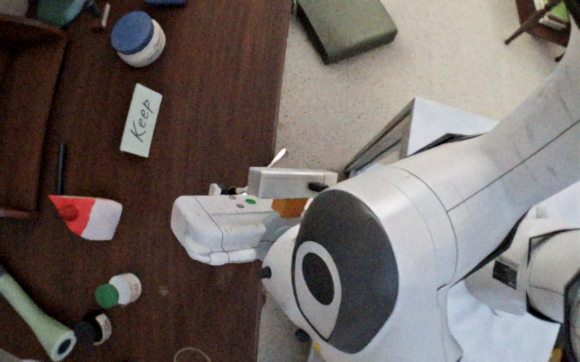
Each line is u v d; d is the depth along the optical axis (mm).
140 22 475
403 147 547
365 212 181
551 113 160
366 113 1291
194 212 329
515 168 200
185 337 500
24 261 508
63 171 521
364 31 1207
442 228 186
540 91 166
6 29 439
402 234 176
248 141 524
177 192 518
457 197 200
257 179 319
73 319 501
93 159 522
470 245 198
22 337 496
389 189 194
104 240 512
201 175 520
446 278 192
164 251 511
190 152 522
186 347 499
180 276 508
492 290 433
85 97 531
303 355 1222
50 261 508
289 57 1308
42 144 508
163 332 501
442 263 185
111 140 524
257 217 362
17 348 493
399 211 182
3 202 492
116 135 525
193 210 332
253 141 524
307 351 1223
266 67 533
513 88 1302
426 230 181
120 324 501
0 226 513
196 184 519
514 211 212
